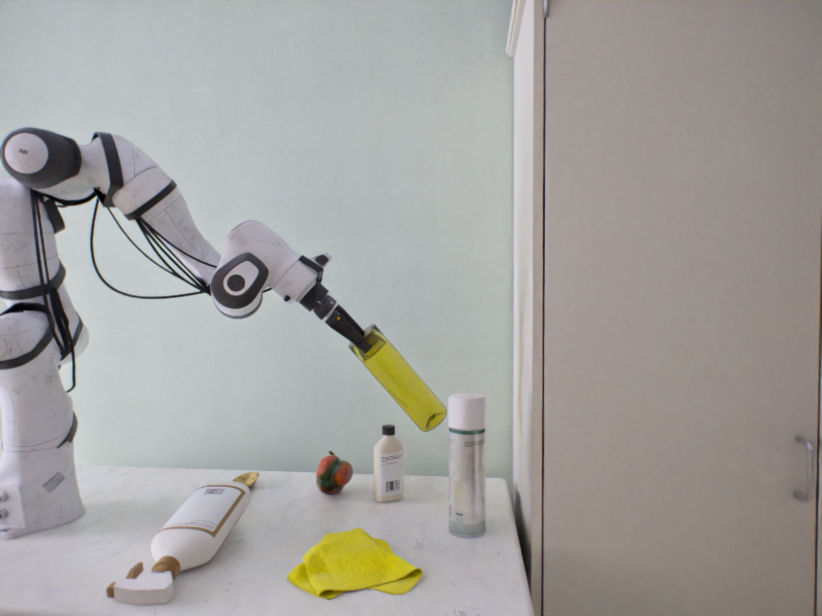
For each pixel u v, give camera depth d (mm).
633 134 919
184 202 1068
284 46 1371
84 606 745
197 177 1405
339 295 1375
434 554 892
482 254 1336
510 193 1325
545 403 947
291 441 1399
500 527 994
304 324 1387
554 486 950
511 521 1023
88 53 1425
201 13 1391
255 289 1043
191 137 1403
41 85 1441
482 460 957
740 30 897
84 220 1440
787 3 888
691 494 926
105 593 778
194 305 1415
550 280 940
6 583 806
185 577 821
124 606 745
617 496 939
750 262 906
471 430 945
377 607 741
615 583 944
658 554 935
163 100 1408
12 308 1015
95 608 741
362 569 824
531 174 953
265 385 1402
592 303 934
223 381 1413
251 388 1406
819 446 904
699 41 904
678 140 912
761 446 913
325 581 792
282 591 782
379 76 1349
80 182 1013
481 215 1333
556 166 933
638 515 936
